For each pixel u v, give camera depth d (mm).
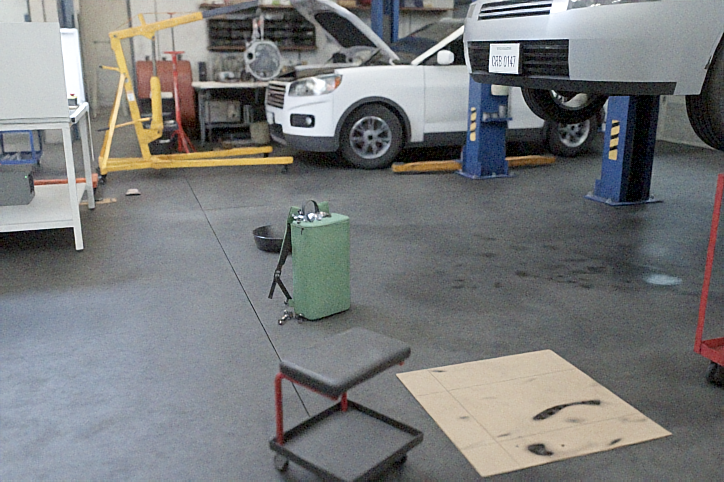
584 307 3581
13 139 10471
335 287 3436
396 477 2159
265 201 6111
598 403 2597
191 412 2550
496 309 3557
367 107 7478
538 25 3386
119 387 2740
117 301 3681
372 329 3306
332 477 1966
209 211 5737
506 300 3685
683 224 5278
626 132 5800
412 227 5205
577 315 3473
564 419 2486
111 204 6008
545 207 5856
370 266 4269
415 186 6768
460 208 5825
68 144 4390
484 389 2708
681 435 2388
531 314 3489
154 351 3068
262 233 4817
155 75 7115
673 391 2696
